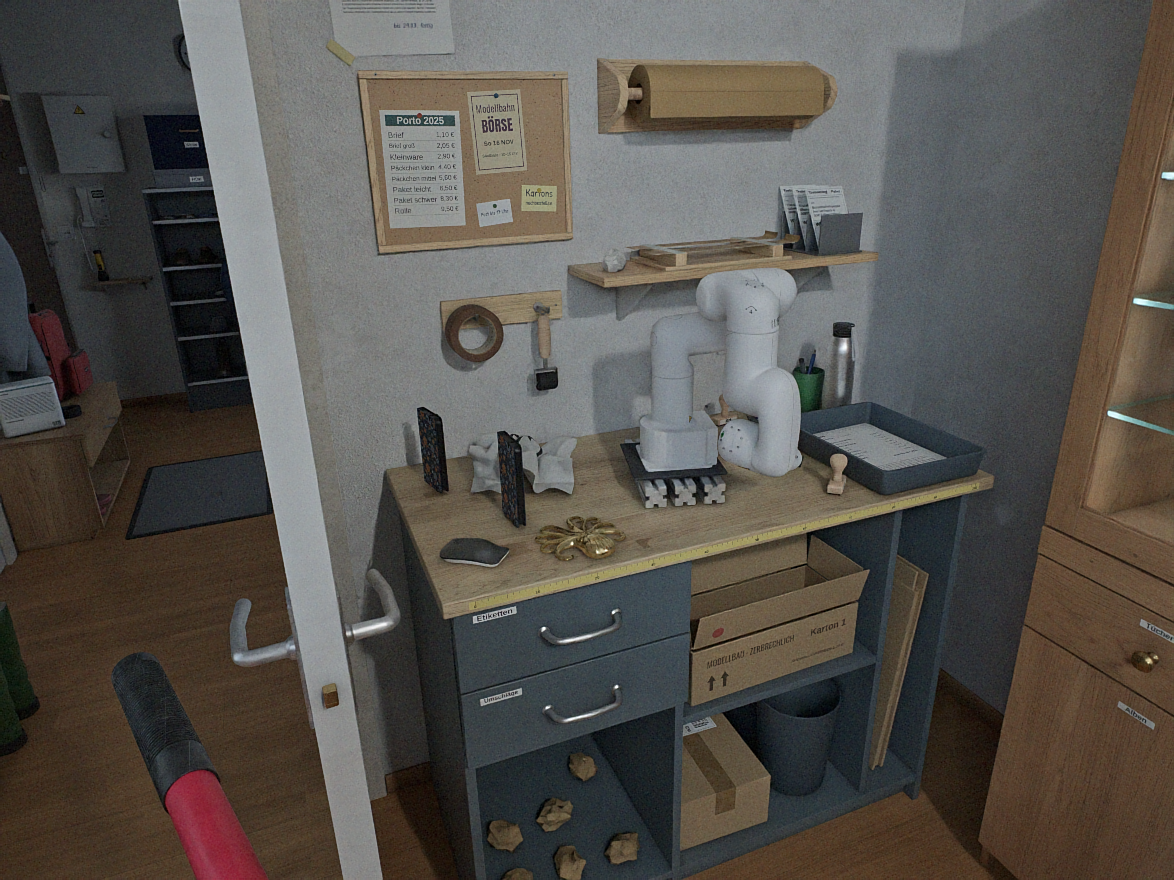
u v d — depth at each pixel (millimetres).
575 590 1248
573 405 1763
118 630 2589
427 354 1597
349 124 1405
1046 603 1401
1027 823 1520
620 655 1328
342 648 742
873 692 1672
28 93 4185
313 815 1850
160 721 561
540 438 1758
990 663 2046
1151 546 1209
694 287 1782
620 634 1313
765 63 1656
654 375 1450
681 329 1405
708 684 1503
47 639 2551
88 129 4253
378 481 1646
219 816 482
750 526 1345
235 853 456
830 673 1598
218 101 561
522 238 1576
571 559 1250
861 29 1730
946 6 1793
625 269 1569
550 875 1592
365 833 822
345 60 1368
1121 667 1286
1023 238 1764
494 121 1487
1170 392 1368
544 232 1595
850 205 1870
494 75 1455
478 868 1391
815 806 1738
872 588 1615
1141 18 1464
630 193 1650
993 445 1929
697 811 1615
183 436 4339
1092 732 1355
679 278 1534
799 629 1558
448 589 1180
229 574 2912
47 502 3098
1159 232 1222
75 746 2086
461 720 1265
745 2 1610
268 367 633
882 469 1537
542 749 1923
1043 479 1813
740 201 1755
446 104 1445
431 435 1472
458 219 1521
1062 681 1396
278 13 1310
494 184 1526
